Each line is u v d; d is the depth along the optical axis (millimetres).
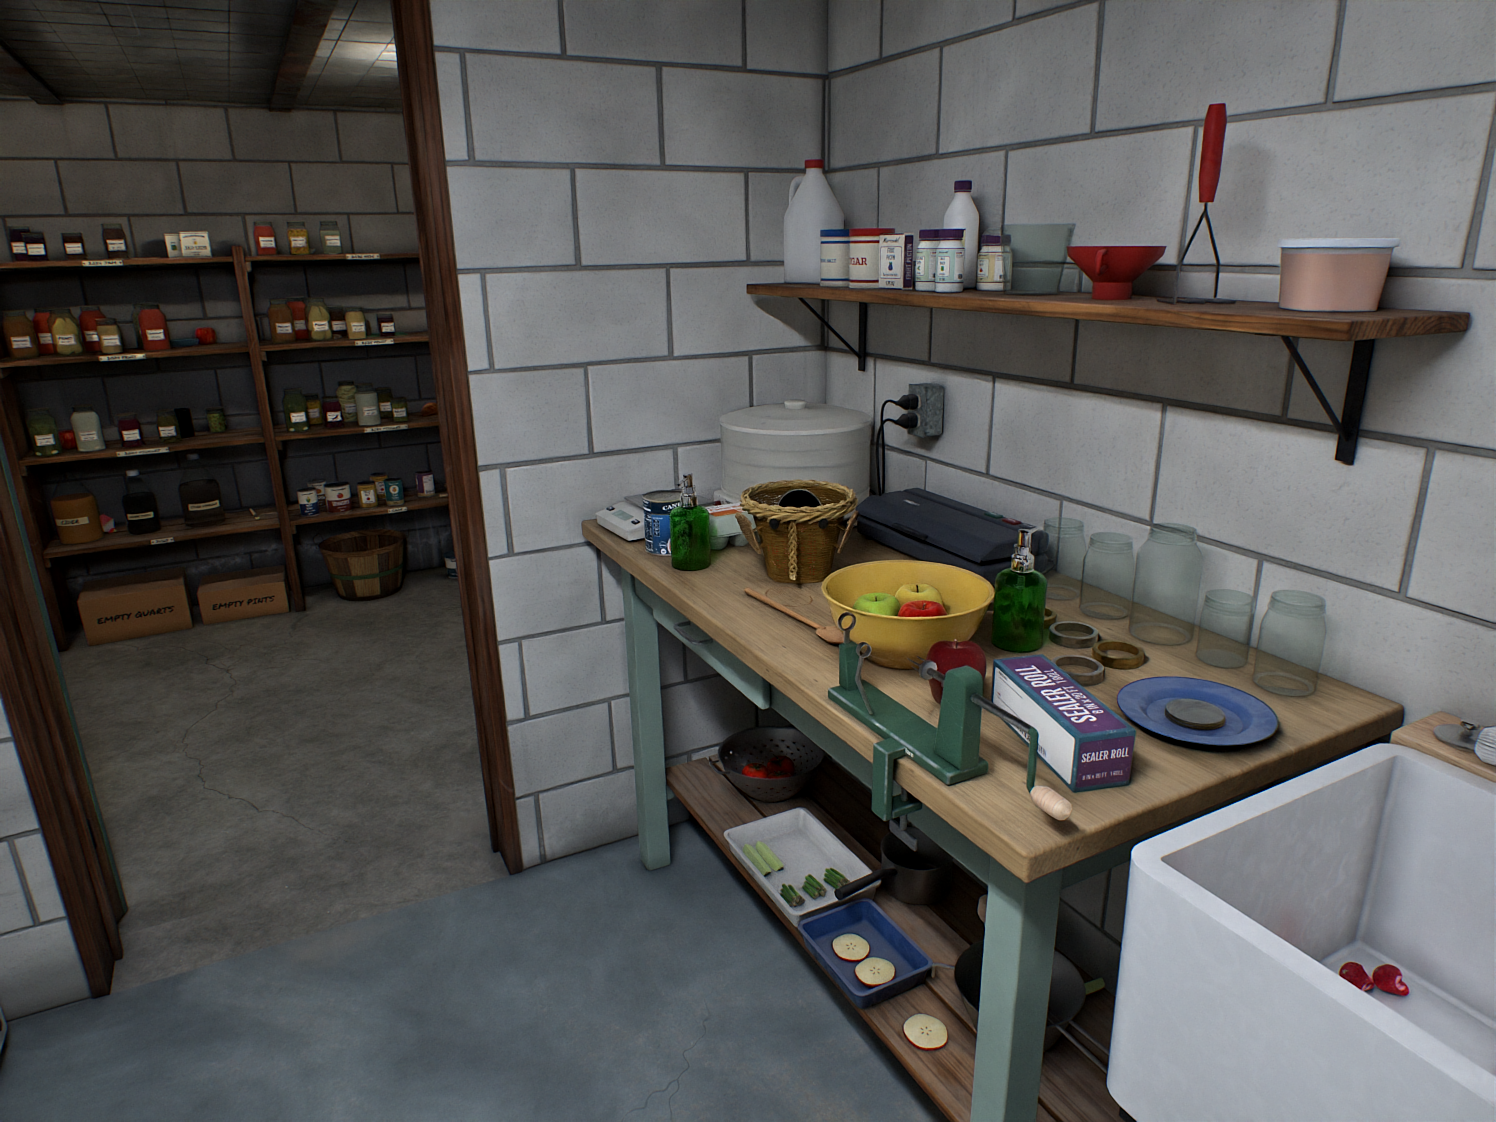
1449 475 1162
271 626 3962
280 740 3030
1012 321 1788
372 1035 1878
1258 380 1369
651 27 1974
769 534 1715
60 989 1940
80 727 3127
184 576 4030
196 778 2814
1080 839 992
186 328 3912
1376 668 1283
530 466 2110
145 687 3414
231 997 1977
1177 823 1221
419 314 4321
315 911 2237
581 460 2161
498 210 1932
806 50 2144
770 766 2282
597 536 2069
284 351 4104
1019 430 1819
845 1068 1790
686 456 2280
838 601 1460
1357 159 1197
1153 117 1448
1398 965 1168
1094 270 1386
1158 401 1533
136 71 3097
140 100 3634
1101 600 1635
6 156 3491
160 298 3841
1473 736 1131
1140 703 1240
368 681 3442
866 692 1276
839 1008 1933
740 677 1655
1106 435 1633
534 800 2345
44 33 2538
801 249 2073
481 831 2542
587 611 2269
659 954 2090
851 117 2126
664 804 2335
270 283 4010
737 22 2055
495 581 2142
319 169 3981
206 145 3774
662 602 1939
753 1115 1695
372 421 4079
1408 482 1208
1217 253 1313
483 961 2074
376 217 4131
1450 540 1173
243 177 3861
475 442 2037
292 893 2301
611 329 2111
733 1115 1695
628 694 2388
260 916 2221
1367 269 1099
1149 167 1470
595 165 2002
